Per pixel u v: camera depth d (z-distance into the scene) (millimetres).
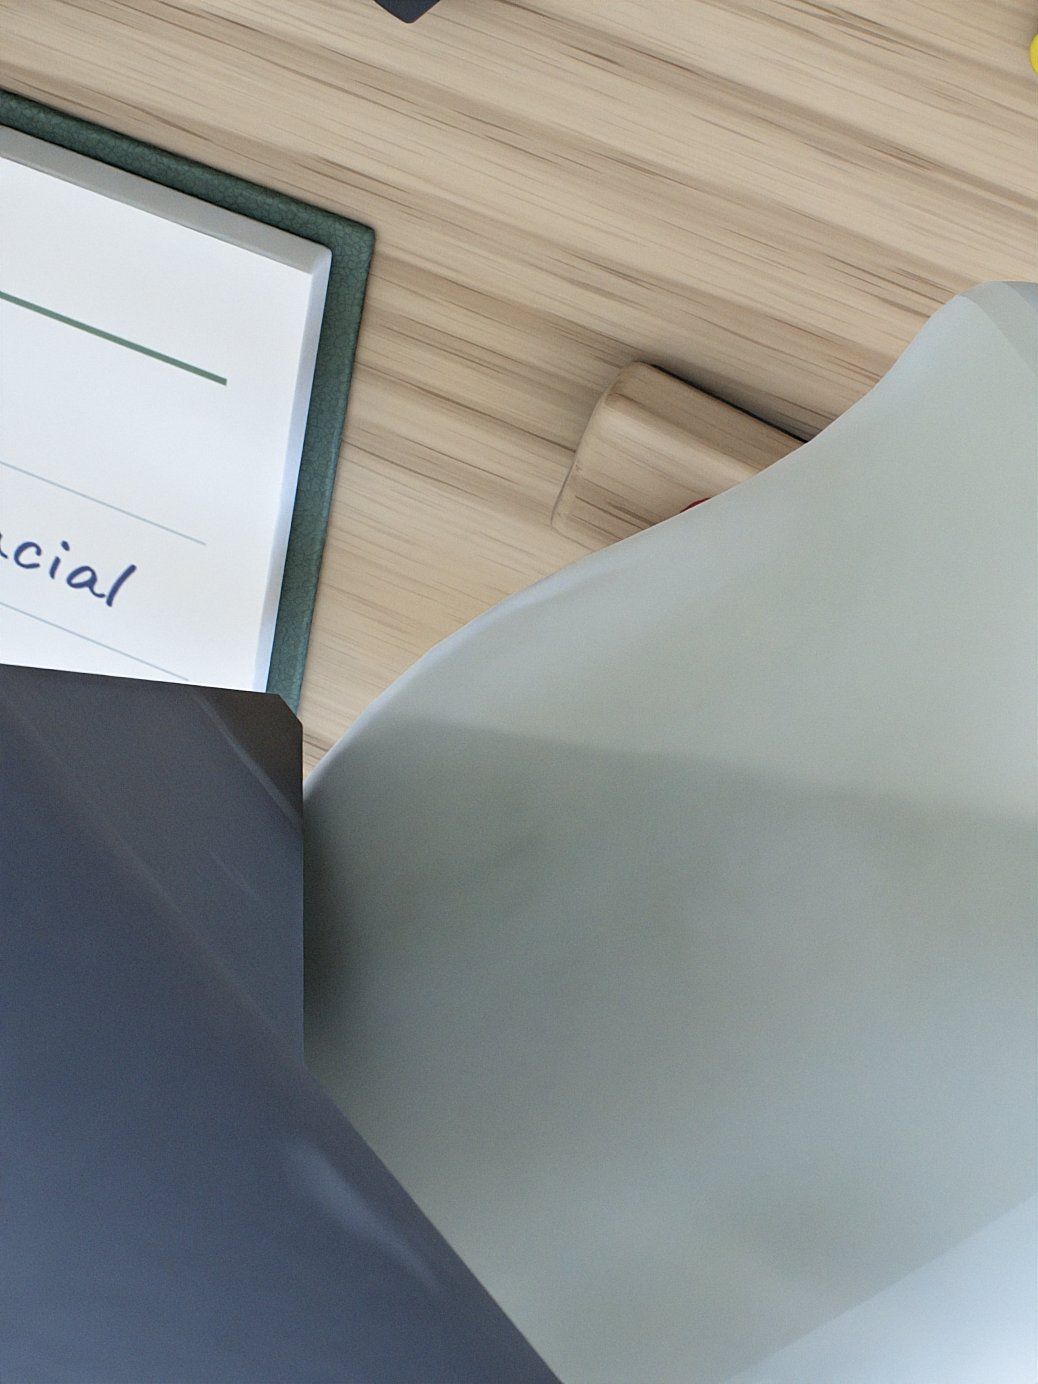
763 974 101
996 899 99
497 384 480
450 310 475
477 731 113
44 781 52
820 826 102
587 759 109
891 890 100
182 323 482
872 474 108
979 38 413
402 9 433
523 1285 102
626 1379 100
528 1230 102
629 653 110
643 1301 100
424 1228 55
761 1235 100
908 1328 98
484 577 506
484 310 473
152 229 472
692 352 463
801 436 465
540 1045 103
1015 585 100
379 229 471
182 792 95
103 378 495
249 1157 51
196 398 490
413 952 108
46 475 513
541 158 452
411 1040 105
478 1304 55
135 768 91
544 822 109
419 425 491
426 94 452
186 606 519
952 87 420
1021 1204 98
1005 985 98
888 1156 99
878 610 104
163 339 485
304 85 459
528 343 473
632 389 456
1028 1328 98
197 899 87
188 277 476
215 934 86
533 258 463
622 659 110
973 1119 98
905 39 418
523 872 108
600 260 459
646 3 429
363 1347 51
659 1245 100
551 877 107
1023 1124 98
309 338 478
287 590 521
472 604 511
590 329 467
